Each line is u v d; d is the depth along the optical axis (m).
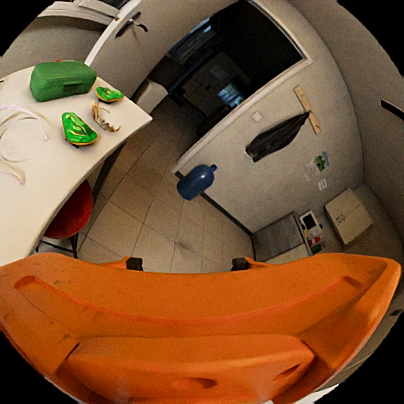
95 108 0.260
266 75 2.898
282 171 1.638
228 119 1.322
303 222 1.968
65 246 0.596
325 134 1.222
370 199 1.252
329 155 1.375
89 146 0.255
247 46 2.179
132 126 0.406
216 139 1.484
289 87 1.009
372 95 0.405
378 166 0.873
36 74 0.108
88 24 0.227
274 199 1.934
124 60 0.560
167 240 1.208
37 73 0.108
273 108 1.189
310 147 1.373
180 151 2.261
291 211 2.062
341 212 1.525
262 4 0.412
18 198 0.103
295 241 1.739
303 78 0.900
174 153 2.089
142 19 0.308
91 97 0.321
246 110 1.251
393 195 0.625
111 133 0.324
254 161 1.602
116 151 0.564
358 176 1.444
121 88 0.860
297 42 0.637
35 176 0.139
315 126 1.187
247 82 4.547
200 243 1.481
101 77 0.520
